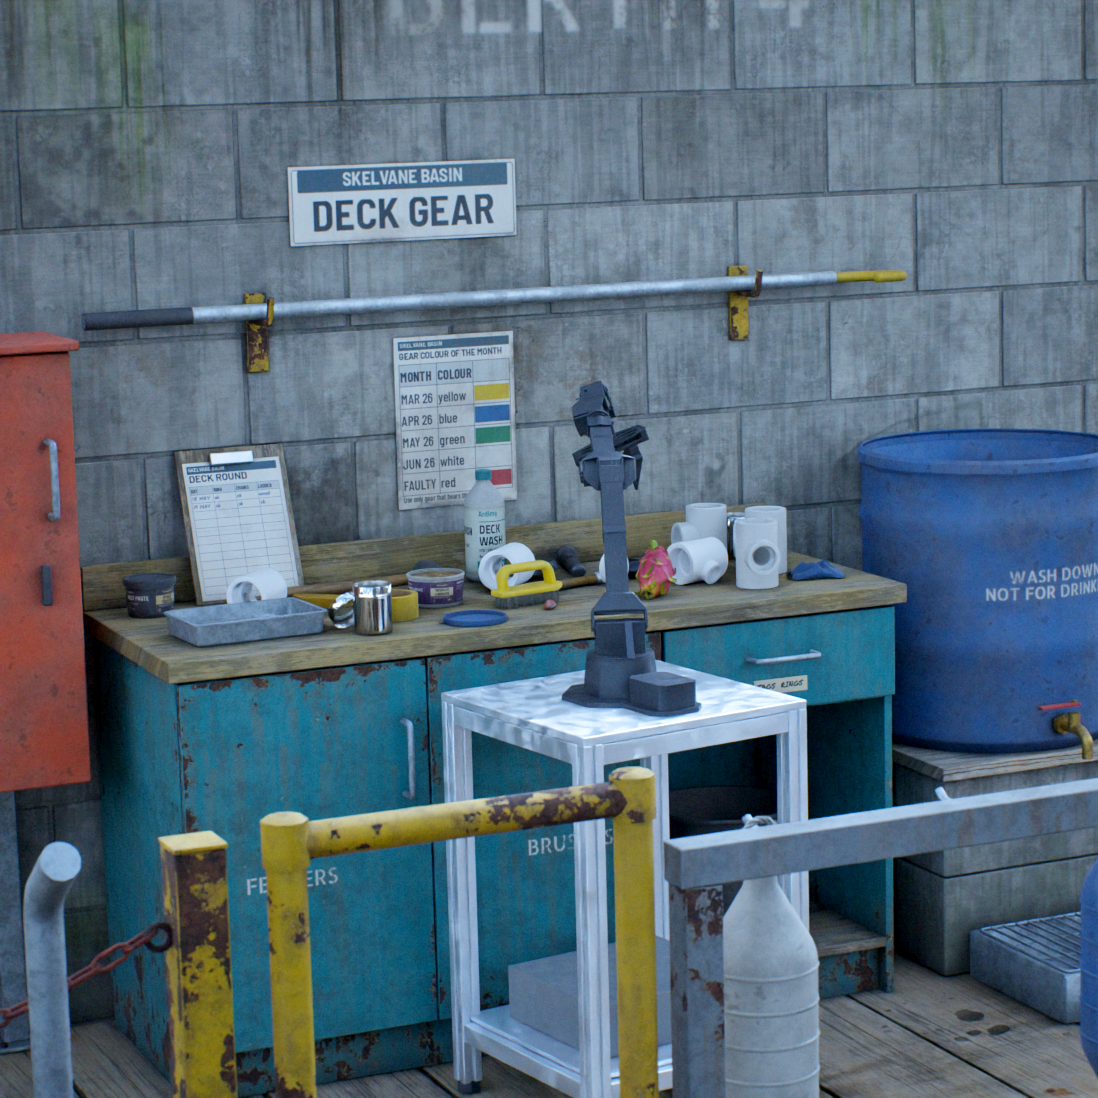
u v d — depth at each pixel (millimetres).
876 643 5836
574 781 4993
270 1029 5412
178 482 5837
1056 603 6027
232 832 5332
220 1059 3240
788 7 6282
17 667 5428
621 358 6228
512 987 5394
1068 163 6619
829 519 6490
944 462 5991
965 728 6064
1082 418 6728
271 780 5350
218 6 5771
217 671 5267
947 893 6040
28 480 5391
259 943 5381
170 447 5849
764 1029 3569
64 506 5425
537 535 6140
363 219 5947
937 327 6534
